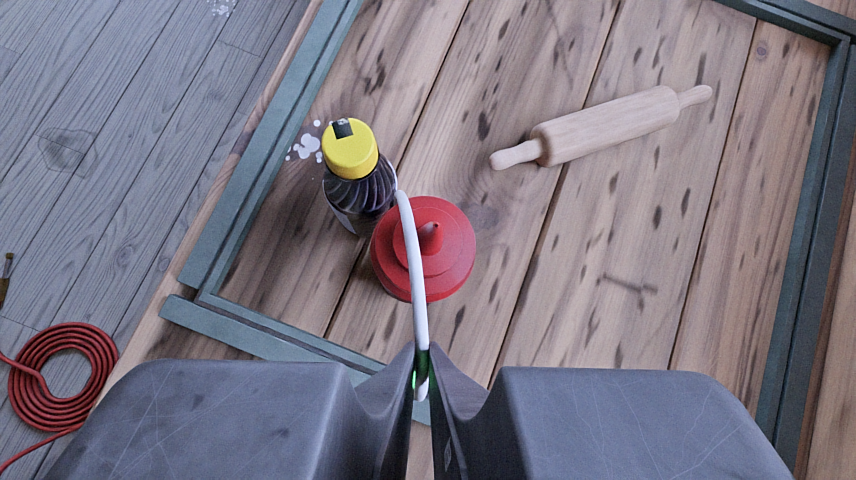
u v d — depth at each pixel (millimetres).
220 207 327
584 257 353
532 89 381
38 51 1288
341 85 367
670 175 373
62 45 1297
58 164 1225
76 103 1265
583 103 386
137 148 1252
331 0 370
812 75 405
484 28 389
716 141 384
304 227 340
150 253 1195
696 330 347
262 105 358
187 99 1293
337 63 371
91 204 1210
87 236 1192
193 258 318
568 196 362
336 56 372
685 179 374
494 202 357
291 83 352
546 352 335
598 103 382
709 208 375
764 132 389
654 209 366
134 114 1272
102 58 1299
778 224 372
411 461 312
